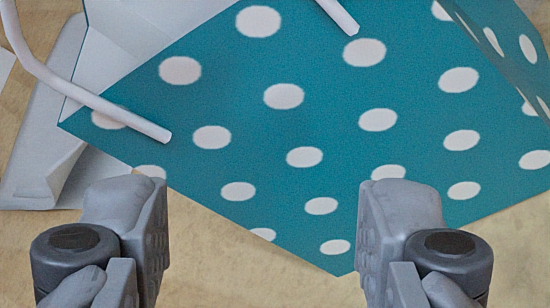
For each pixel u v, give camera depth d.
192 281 0.458
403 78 0.270
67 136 0.607
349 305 0.380
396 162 0.312
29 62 0.242
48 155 0.618
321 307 0.390
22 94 0.709
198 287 0.452
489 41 0.306
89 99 0.260
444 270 0.109
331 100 0.278
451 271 0.109
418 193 0.130
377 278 0.121
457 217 0.350
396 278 0.108
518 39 0.337
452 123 0.293
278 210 0.334
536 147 0.309
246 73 0.264
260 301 0.417
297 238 0.355
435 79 0.271
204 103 0.275
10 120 0.703
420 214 0.125
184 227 0.483
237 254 0.443
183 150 0.296
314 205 0.334
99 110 0.265
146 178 0.134
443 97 0.280
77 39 0.652
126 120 0.270
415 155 0.309
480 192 0.334
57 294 0.103
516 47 0.333
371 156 0.308
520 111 0.289
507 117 0.292
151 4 0.340
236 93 0.272
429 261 0.110
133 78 0.262
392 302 0.108
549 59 0.365
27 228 0.603
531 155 0.313
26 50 0.239
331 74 0.266
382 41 0.254
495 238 0.344
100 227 0.117
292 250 0.363
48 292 0.111
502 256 0.338
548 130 0.300
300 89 0.272
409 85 0.273
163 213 0.133
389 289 0.109
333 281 0.392
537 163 0.318
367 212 0.132
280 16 0.243
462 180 0.326
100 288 0.103
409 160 0.312
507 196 0.338
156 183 0.134
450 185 0.329
